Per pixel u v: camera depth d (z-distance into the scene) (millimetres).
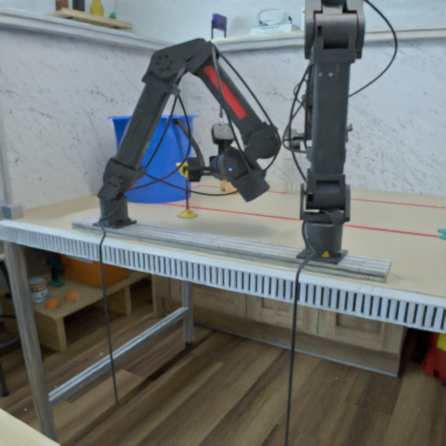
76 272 2230
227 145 929
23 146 1144
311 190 677
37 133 1178
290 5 2065
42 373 1251
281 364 1859
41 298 1980
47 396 1277
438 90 1278
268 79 1538
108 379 1749
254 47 1491
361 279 661
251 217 1071
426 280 653
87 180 1371
